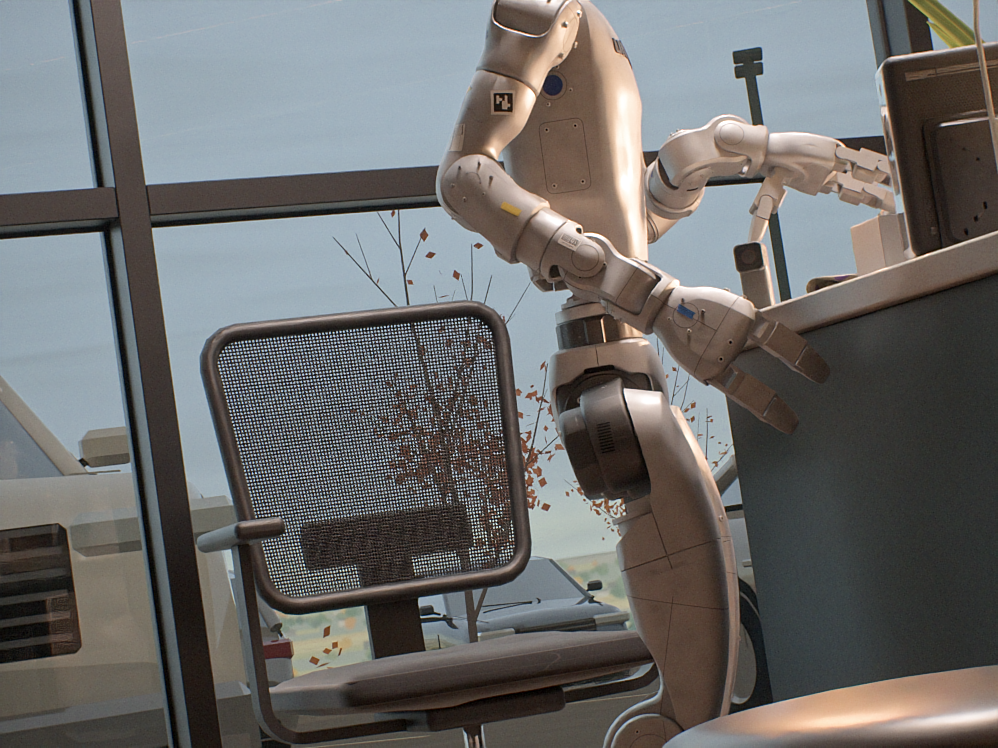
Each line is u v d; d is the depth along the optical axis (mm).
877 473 2414
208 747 3885
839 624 2499
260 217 4122
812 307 2452
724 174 2790
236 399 3758
